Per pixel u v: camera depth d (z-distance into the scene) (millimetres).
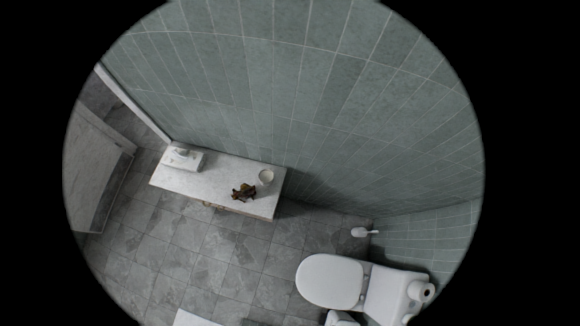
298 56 371
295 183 1266
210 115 701
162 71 515
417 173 685
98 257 1547
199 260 1588
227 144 930
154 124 896
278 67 413
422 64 298
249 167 1019
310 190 1333
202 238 1658
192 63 460
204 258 1595
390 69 335
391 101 410
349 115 501
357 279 1143
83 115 1246
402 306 795
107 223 1679
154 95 656
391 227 1412
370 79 373
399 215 1344
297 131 649
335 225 1713
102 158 1527
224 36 363
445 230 880
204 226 1698
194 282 1518
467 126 385
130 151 1910
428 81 326
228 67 449
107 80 592
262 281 1534
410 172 695
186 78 525
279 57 385
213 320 1405
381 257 1406
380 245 1481
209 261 1587
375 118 481
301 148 761
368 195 1096
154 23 349
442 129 432
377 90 394
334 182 1040
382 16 244
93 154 1420
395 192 934
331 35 308
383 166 714
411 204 1040
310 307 1457
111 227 1666
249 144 860
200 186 977
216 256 1604
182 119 793
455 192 731
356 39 301
